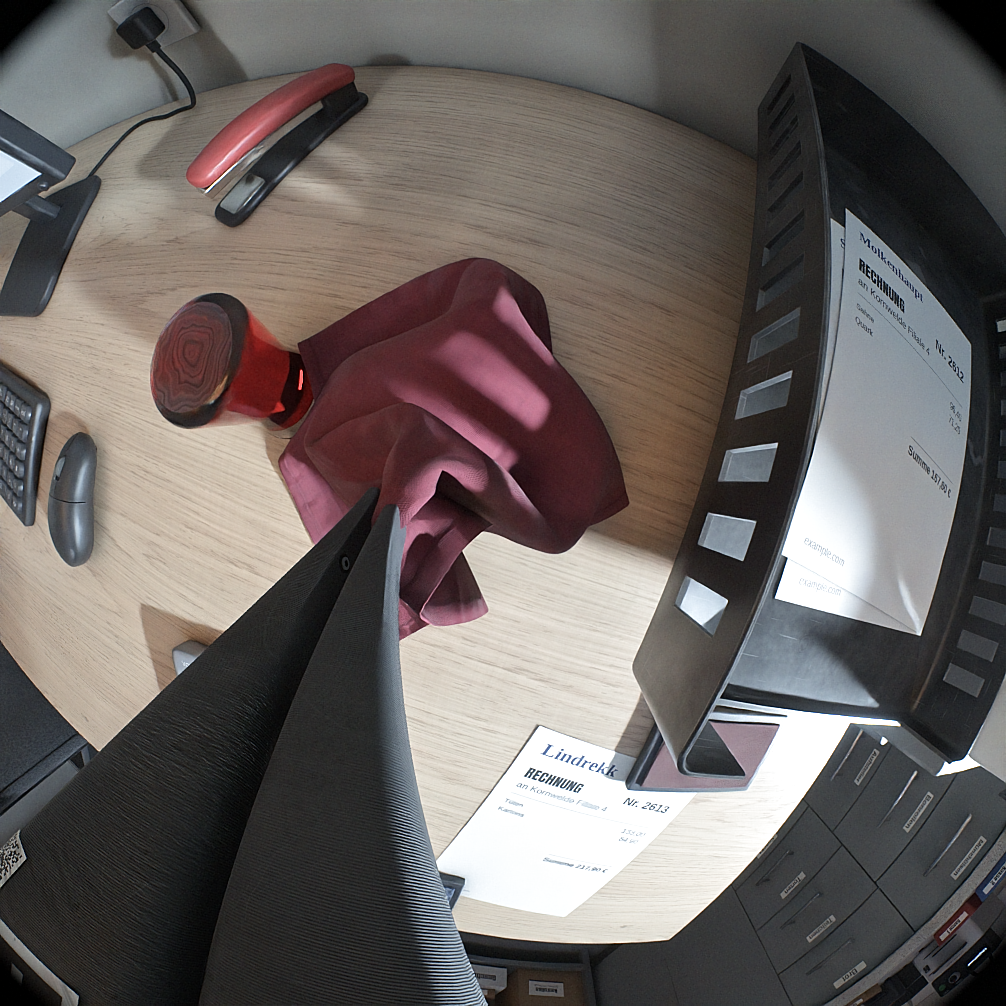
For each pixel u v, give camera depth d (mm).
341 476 146
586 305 206
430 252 205
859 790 585
